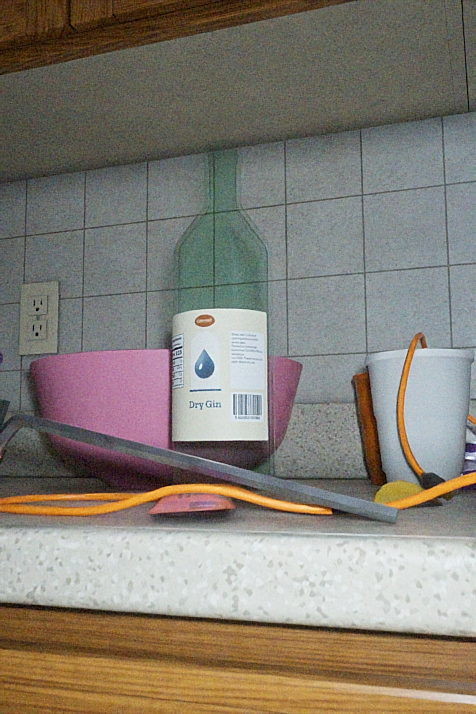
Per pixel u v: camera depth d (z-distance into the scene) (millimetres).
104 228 1096
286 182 1007
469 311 906
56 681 360
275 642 346
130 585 336
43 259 1127
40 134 990
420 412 589
